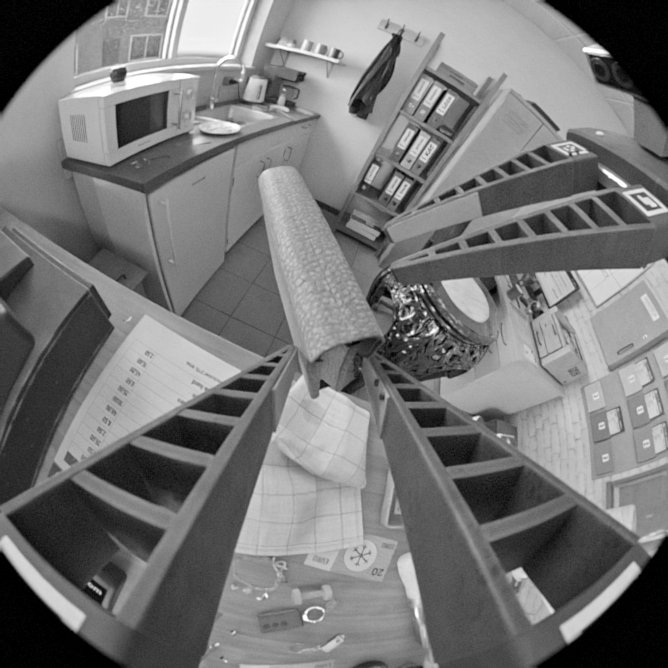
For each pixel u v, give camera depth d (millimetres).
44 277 169
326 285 86
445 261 91
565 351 967
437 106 1057
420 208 117
